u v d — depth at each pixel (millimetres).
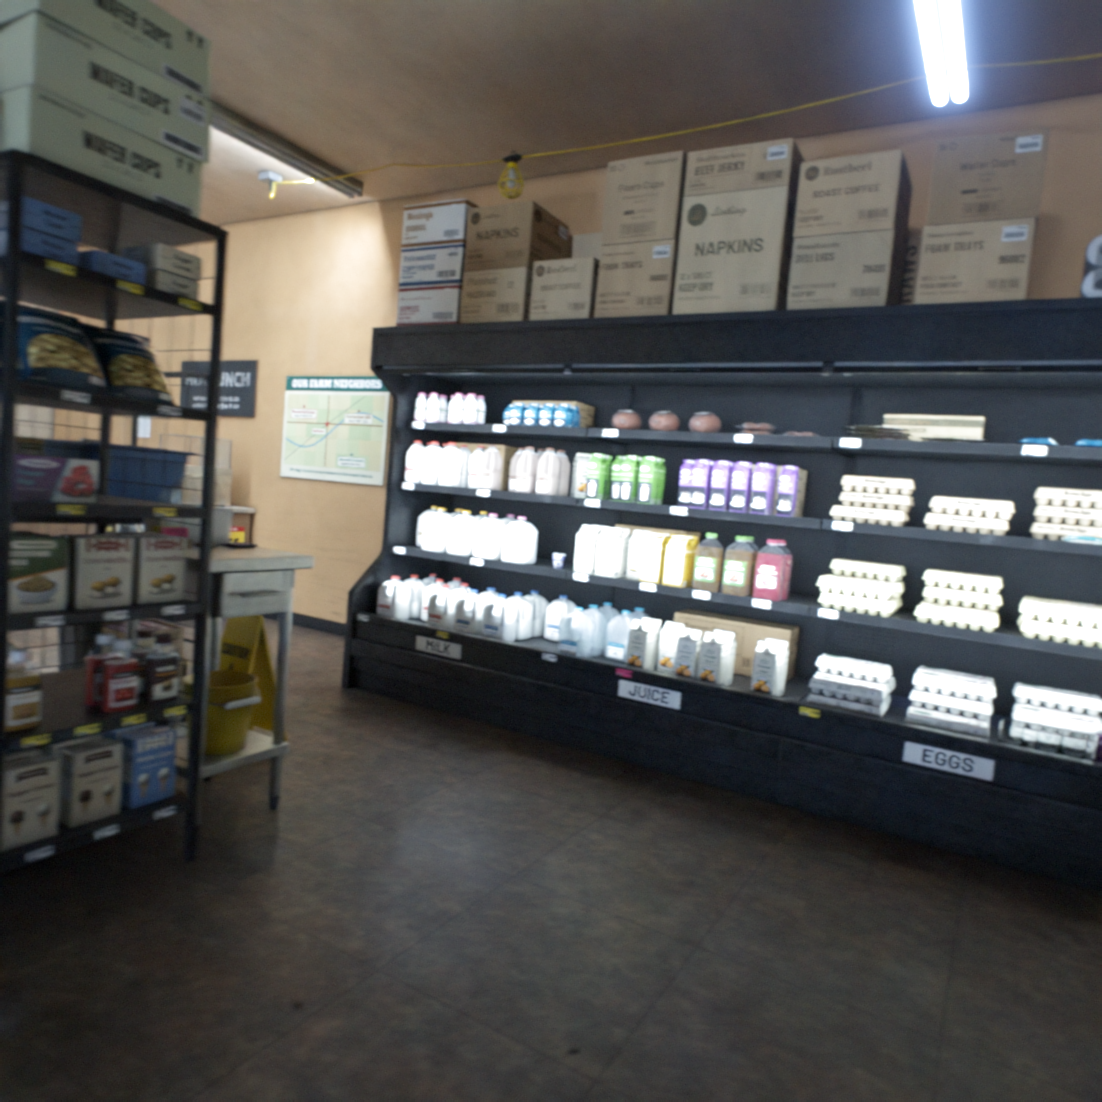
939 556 3611
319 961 1939
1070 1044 1876
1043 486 3398
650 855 2684
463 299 4040
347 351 5798
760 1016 1878
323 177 4985
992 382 3363
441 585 4532
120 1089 1493
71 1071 1526
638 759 3587
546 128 4257
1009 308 2791
